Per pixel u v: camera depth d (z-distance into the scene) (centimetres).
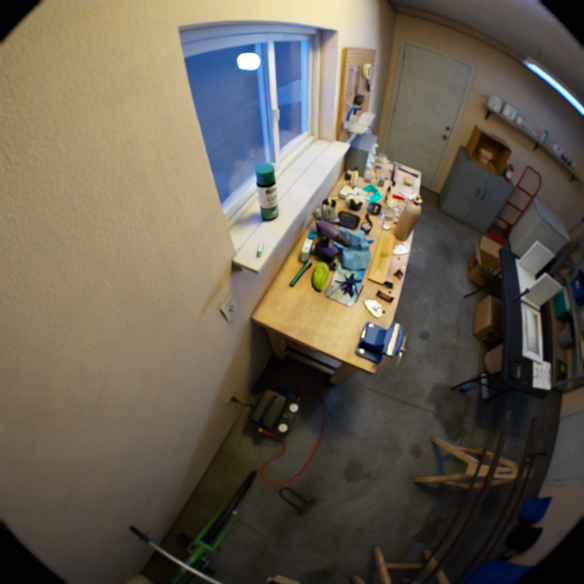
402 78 189.9
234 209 77.8
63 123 14.7
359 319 105.8
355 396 164.7
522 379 90.7
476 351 174.0
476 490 101.1
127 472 47.9
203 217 52.5
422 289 212.0
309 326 104.9
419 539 86.2
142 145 29.0
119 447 43.8
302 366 179.3
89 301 30.4
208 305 70.0
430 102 197.3
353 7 55.3
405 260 122.9
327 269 115.0
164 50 20.6
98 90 16.4
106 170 25.2
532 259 122.6
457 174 219.5
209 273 64.3
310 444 146.7
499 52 83.3
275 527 108.3
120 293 37.1
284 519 112.7
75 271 26.3
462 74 141.5
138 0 9.0
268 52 49.8
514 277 130.9
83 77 12.9
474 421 139.7
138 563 51.0
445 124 209.6
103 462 37.1
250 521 111.0
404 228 121.9
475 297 204.3
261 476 133.3
